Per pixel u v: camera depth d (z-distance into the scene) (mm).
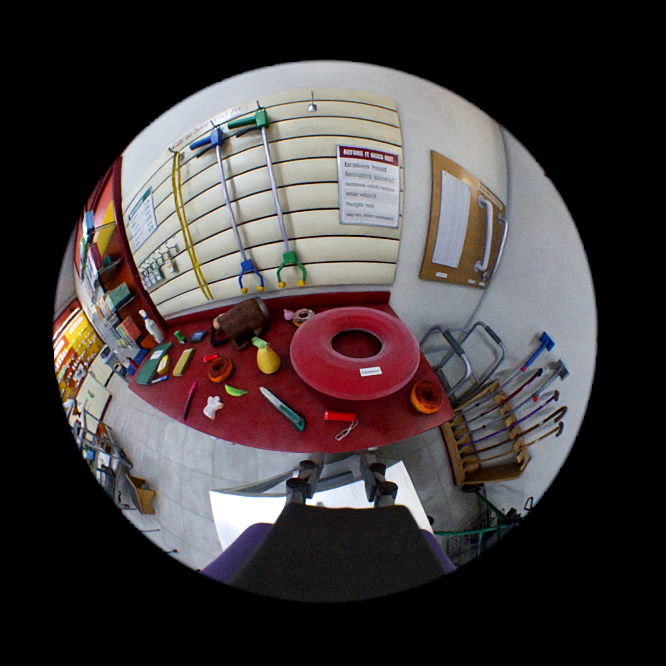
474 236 324
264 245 411
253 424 245
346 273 507
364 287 572
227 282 485
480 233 301
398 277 537
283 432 237
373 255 456
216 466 561
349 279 524
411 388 293
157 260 311
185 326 584
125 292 239
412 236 408
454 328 723
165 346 423
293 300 583
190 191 181
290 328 502
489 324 540
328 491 158
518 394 241
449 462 491
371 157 197
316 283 531
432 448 638
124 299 239
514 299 309
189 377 327
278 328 506
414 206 321
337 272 503
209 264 415
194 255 339
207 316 595
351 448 209
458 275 485
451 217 297
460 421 665
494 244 306
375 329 404
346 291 584
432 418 223
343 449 208
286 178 255
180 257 353
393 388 255
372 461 75
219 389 307
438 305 639
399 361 281
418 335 801
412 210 334
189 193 185
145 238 201
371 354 390
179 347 444
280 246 420
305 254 449
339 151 190
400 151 159
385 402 277
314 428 245
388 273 505
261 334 484
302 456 741
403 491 132
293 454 750
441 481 399
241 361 388
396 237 402
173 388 282
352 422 244
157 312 508
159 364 326
